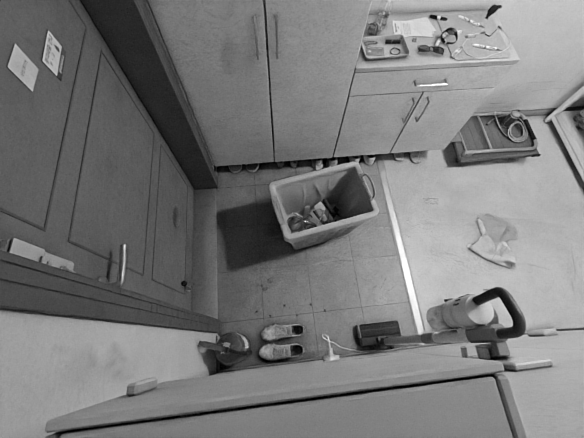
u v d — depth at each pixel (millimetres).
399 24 1533
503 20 1676
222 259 1971
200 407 250
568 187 2264
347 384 260
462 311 876
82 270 849
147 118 1411
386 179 2230
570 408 396
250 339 1799
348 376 289
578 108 2483
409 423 250
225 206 2110
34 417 469
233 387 308
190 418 248
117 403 292
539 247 2079
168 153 1662
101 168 990
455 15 1572
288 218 1928
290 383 288
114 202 1052
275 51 1288
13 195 645
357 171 1768
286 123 1722
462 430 250
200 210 2089
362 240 2053
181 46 1220
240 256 1982
